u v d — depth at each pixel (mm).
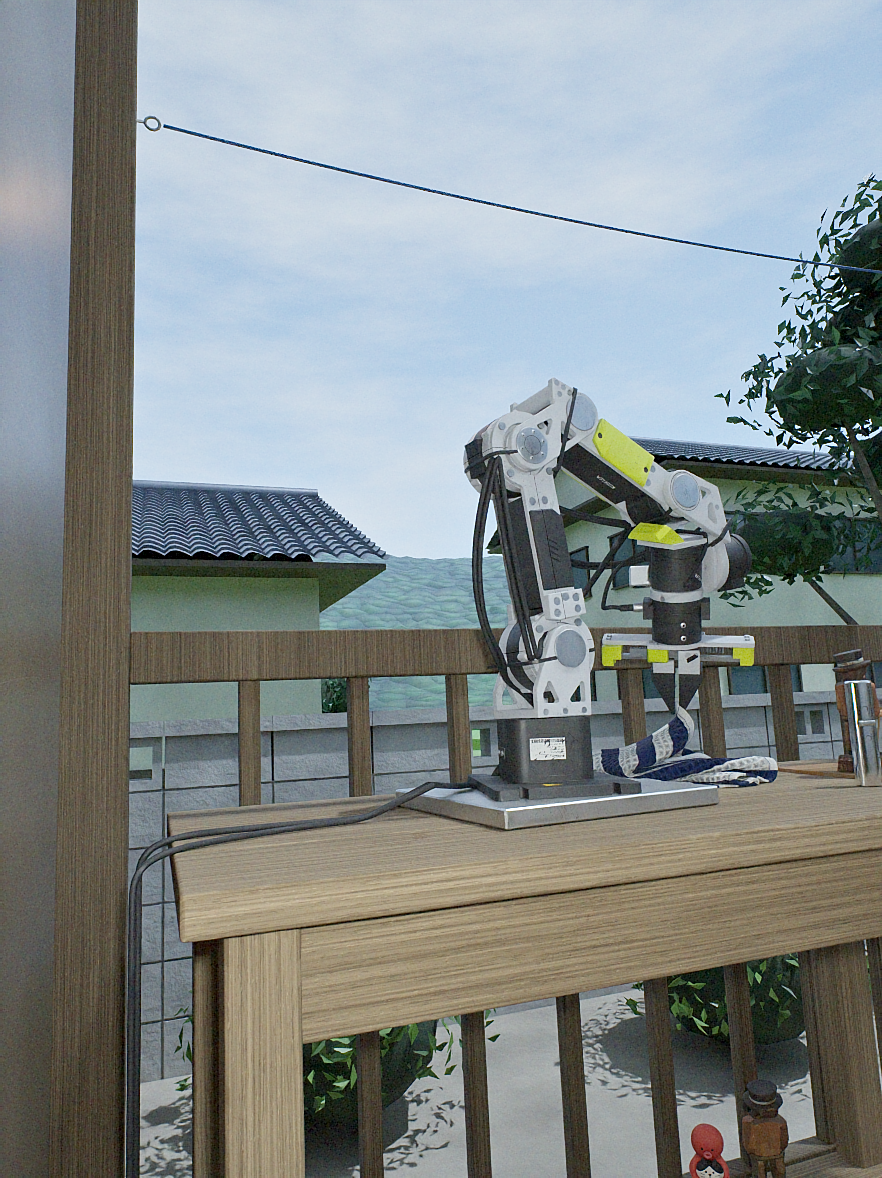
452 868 494
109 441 913
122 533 903
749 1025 1112
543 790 671
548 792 671
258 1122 453
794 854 582
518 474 766
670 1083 1058
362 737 989
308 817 751
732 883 594
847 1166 1006
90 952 829
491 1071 2747
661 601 873
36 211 461
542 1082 2650
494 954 525
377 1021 493
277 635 966
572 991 539
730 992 1123
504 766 756
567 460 847
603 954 551
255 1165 449
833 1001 1046
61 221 583
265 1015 463
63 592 873
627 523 907
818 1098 1144
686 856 551
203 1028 772
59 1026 810
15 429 397
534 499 771
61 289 586
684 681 904
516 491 781
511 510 788
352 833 639
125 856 855
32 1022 468
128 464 917
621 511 896
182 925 438
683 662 888
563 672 743
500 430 764
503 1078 2692
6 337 371
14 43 386
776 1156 928
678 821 624
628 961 556
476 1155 959
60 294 580
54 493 553
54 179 541
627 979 554
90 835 846
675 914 574
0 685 362
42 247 486
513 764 728
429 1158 2232
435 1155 2246
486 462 768
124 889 850
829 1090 1140
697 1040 2920
